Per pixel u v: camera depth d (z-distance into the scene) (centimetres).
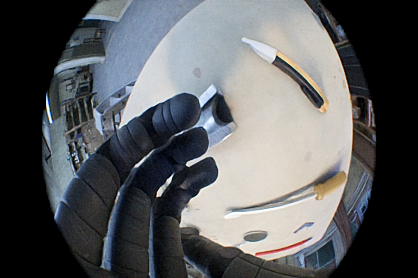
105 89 147.2
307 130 10.0
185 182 6.5
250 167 15.0
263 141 13.0
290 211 15.7
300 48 6.2
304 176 12.3
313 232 16.0
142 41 84.9
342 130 6.3
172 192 6.3
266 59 8.6
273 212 17.1
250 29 7.8
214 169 6.6
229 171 16.4
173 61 12.4
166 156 5.8
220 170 16.9
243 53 9.7
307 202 13.5
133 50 93.1
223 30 8.9
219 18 8.1
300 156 11.6
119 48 95.7
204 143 5.9
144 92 15.9
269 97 10.8
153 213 5.4
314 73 6.7
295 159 12.1
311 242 18.7
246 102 12.0
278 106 10.7
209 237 29.8
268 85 10.2
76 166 89.6
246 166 15.2
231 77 11.4
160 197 6.3
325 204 11.6
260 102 11.4
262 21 6.6
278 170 13.7
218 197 19.5
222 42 9.7
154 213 5.4
